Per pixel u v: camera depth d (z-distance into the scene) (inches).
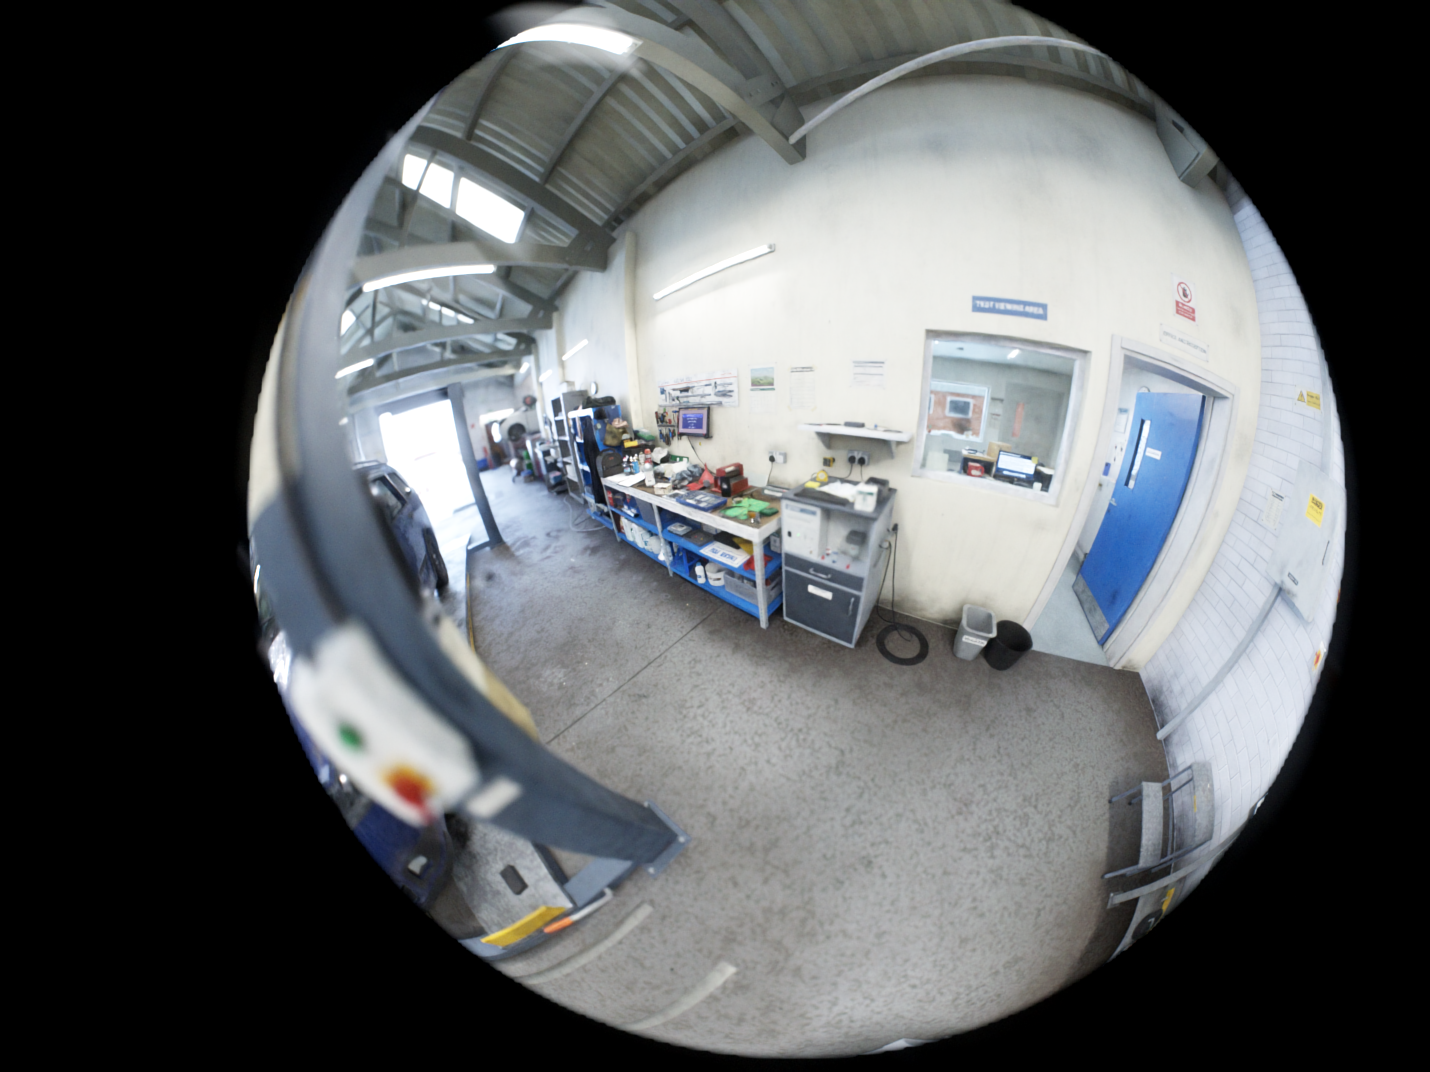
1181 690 20.41
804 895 18.00
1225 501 18.23
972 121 18.83
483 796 5.56
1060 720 37.68
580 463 124.70
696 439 99.31
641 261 82.41
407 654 4.75
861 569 57.94
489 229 54.97
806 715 50.12
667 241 72.58
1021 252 31.97
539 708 40.39
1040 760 31.42
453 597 56.11
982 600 63.48
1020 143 17.20
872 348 57.25
